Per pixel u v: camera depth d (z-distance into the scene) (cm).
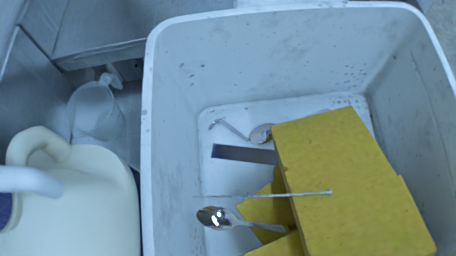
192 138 47.6
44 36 40.8
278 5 35.0
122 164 26.6
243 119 52.8
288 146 35.8
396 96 43.3
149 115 30.3
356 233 24.9
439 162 32.8
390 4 34.5
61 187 11.1
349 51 42.8
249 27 37.1
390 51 42.0
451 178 30.0
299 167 32.9
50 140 23.7
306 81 49.4
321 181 30.7
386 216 25.3
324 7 34.6
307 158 33.6
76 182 21.3
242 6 35.6
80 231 19.3
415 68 36.7
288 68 45.7
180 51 39.6
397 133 43.9
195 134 50.2
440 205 32.2
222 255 43.9
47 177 10.3
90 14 46.2
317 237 25.7
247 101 53.5
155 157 29.8
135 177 28.4
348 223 26.0
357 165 31.0
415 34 35.6
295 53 42.5
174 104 39.8
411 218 24.2
